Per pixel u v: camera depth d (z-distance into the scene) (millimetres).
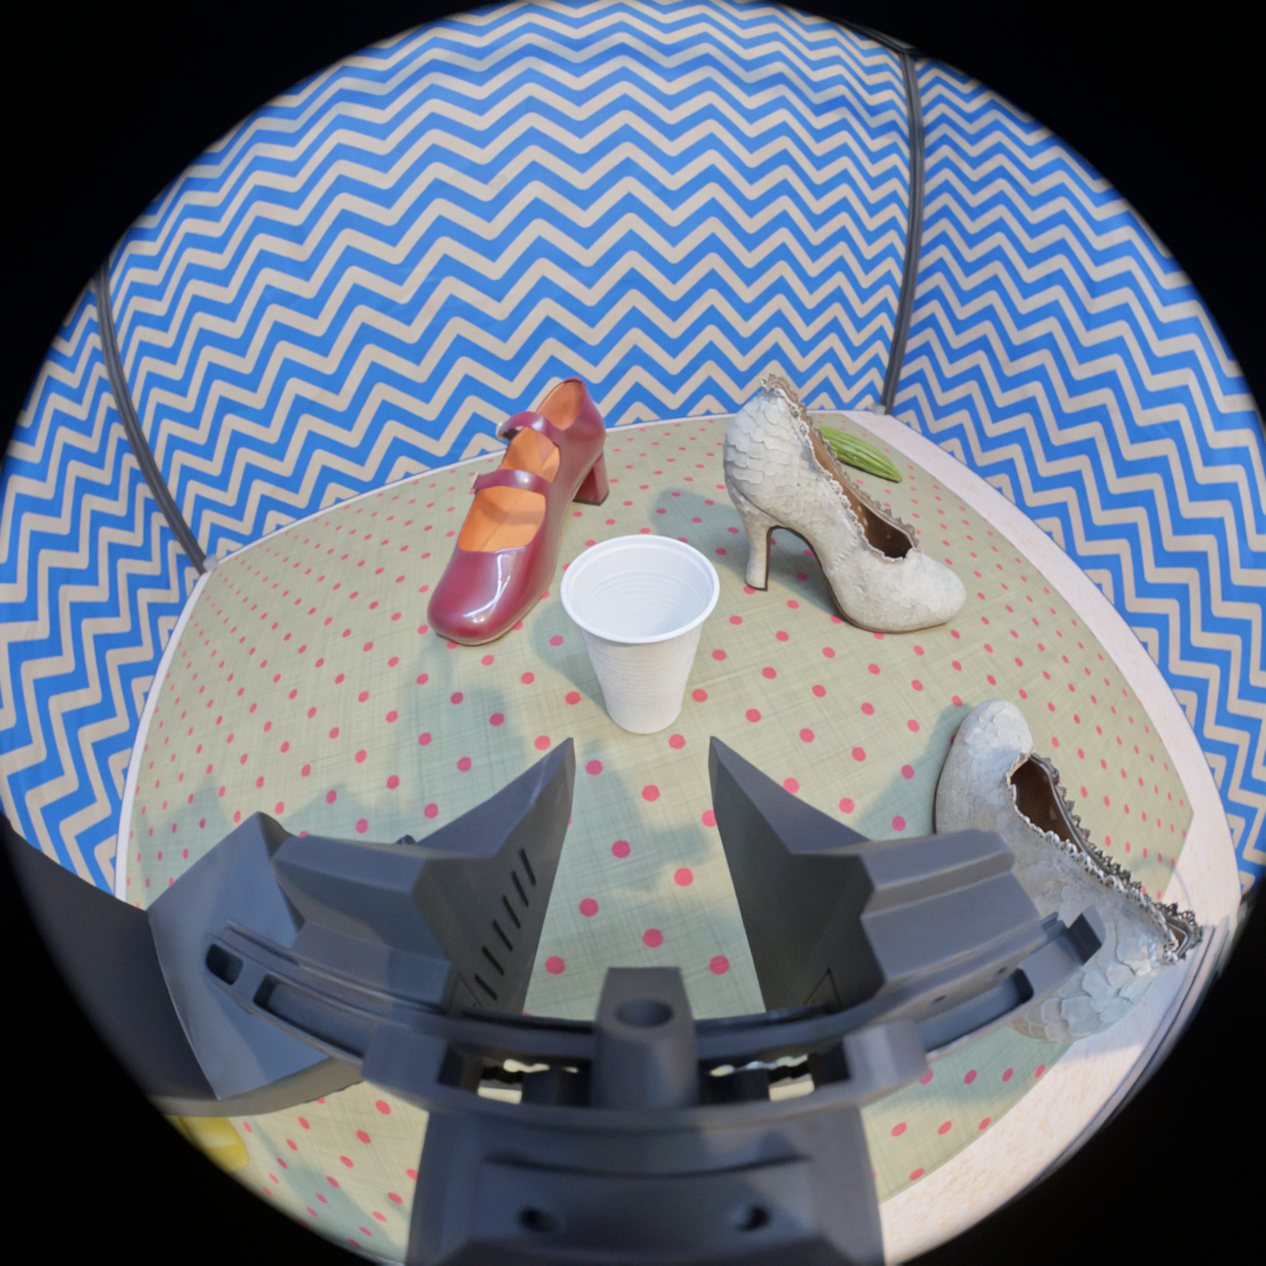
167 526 330
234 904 83
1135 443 214
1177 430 139
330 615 334
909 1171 65
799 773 237
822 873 56
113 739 200
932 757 235
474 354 407
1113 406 224
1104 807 185
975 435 471
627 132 225
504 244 314
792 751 246
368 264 270
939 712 255
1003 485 457
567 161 247
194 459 314
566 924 189
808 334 497
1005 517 426
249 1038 53
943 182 231
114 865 143
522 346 420
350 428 409
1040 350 291
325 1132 79
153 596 303
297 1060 55
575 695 276
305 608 343
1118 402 213
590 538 379
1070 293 190
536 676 286
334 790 231
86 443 128
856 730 252
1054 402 313
